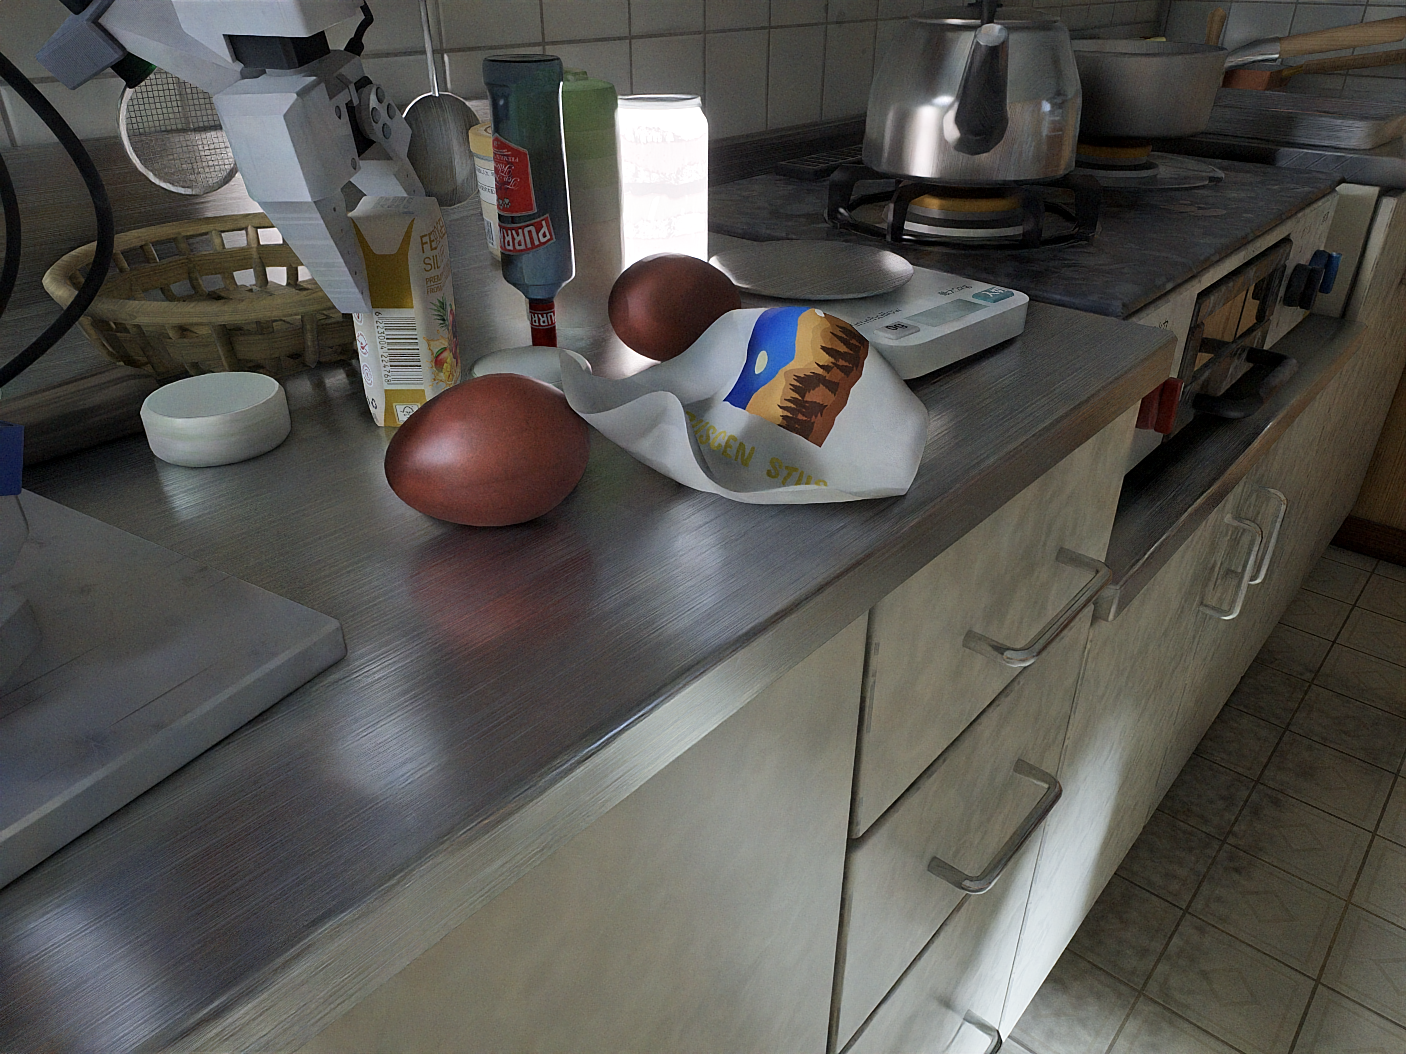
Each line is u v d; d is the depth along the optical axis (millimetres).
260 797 273
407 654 329
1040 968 1024
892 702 490
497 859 276
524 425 369
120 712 281
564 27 904
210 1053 221
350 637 337
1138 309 713
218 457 446
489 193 723
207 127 698
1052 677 698
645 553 386
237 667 299
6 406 435
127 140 610
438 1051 305
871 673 464
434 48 815
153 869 252
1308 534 1564
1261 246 911
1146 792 1175
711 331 485
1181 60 965
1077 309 696
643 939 378
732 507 418
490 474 367
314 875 250
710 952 426
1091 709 821
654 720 313
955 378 547
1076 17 1656
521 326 620
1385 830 1376
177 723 278
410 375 468
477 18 836
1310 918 1249
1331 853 1340
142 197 679
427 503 377
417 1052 297
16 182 623
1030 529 562
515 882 307
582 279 602
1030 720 691
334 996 245
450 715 303
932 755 560
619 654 330
